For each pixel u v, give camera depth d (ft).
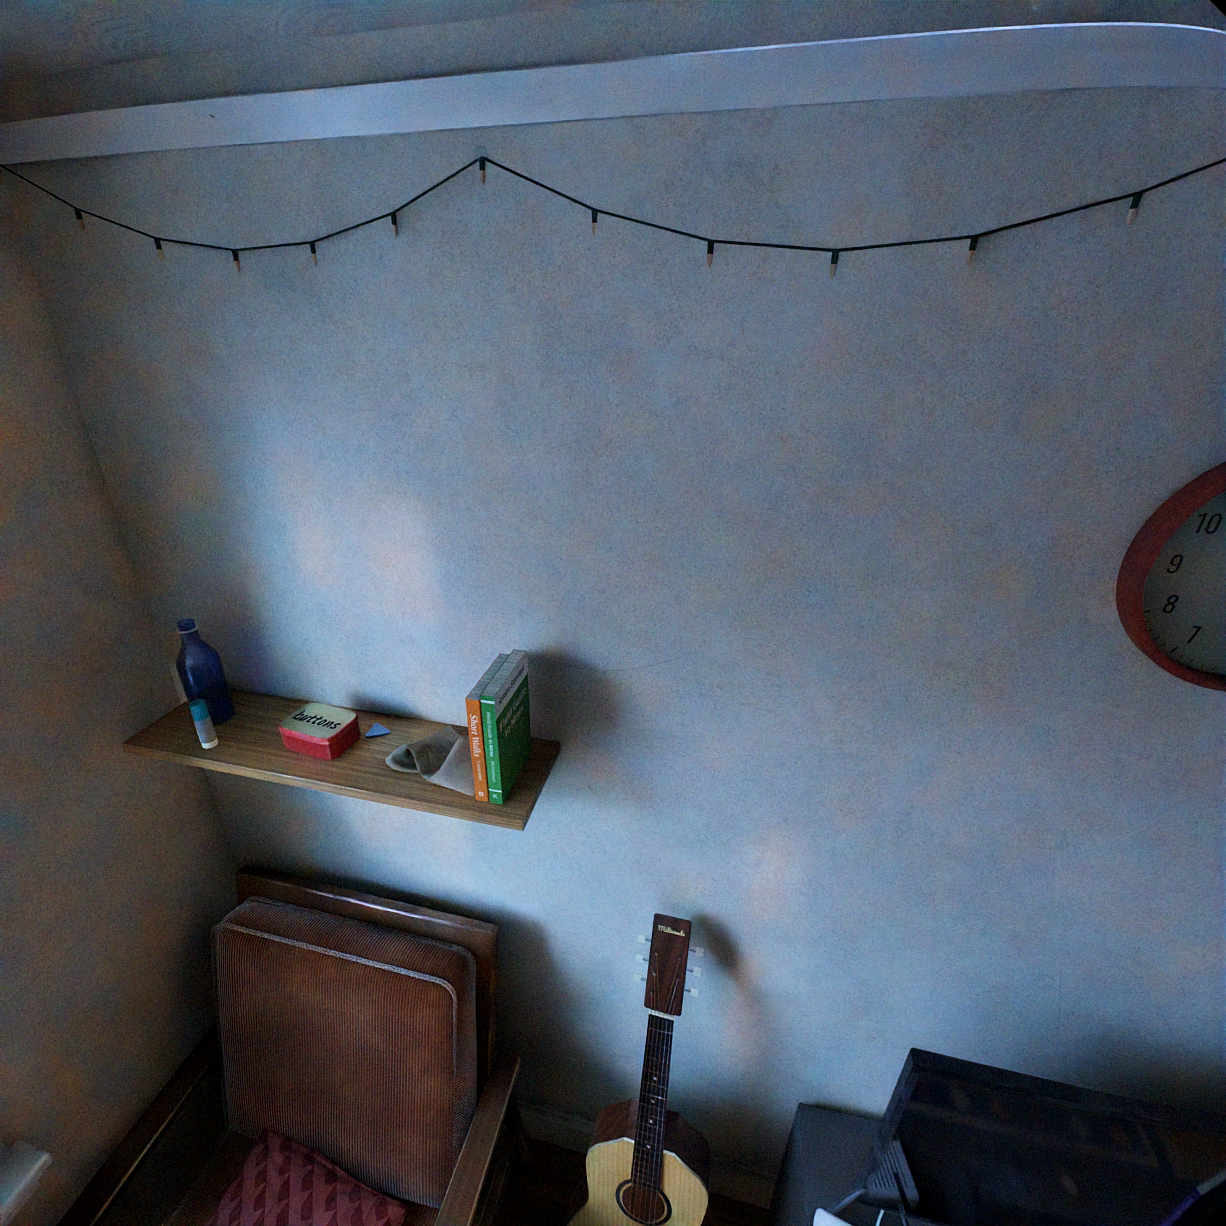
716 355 2.339
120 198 2.630
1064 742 2.658
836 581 2.599
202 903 4.300
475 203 2.311
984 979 3.335
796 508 2.511
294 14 2.038
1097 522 2.268
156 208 2.611
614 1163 3.771
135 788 3.696
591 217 2.240
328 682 3.559
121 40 2.206
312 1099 3.855
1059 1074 3.503
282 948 3.753
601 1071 4.612
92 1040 3.587
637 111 2.049
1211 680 2.299
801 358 2.274
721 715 3.017
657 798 3.337
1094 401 2.112
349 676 3.499
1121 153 1.832
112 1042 3.718
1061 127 1.840
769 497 2.518
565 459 2.656
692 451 2.514
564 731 3.293
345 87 2.180
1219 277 1.897
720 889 3.515
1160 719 2.518
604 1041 4.435
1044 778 2.751
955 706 2.708
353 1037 3.699
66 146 2.552
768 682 2.879
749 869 3.399
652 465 2.578
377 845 4.092
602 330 2.398
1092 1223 3.000
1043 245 1.968
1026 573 2.403
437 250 2.415
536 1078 4.878
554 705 3.235
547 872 3.802
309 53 2.229
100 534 3.327
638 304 2.328
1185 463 2.125
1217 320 1.942
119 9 1.979
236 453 3.043
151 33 2.159
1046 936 3.116
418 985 3.553
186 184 2.537
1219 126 1.751
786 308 2.217
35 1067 3.272
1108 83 1.755
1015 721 2.671
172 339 2.859
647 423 2.509
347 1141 3.828
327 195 2.424
